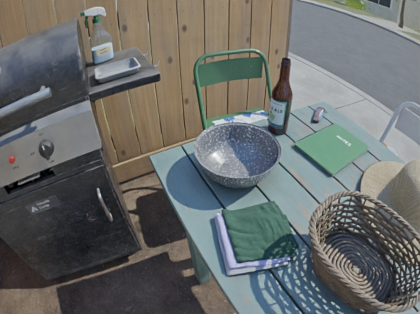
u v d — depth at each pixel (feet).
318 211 1.382
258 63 4.194
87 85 2.300
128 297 3.334
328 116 2.785
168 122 5.005
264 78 5.553
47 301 2.962
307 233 1.640
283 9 4.646
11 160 1.756
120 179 5.096
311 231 1.286
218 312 3.248
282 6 4.588
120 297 3.311
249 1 4.208
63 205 2.491
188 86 4.754
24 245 2.425
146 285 3.532
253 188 1.964
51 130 1.929
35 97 1.639
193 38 4.197
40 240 2.543
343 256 1.456
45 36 1.816
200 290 3.524
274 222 1.674
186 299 3.399
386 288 1.235
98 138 2.221
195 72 3.773
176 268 3.810
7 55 1.625
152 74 2.389
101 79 2.244
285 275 1.409
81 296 3.193
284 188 1.962
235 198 1.889
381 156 2.255
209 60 4.633
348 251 1.483
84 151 2.194
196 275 3.555
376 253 1.434
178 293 3.473
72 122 2.016
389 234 1.369
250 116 4.407
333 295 1.268
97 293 3.293
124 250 3.491
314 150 2.252
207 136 2.123
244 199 1.882
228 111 5.612
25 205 2.181
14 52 1.657
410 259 1.176
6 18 2.209
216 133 2.180
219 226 1.639
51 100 1.912
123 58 2.851
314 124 2.646
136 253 3.972
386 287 1.222
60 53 1.817
